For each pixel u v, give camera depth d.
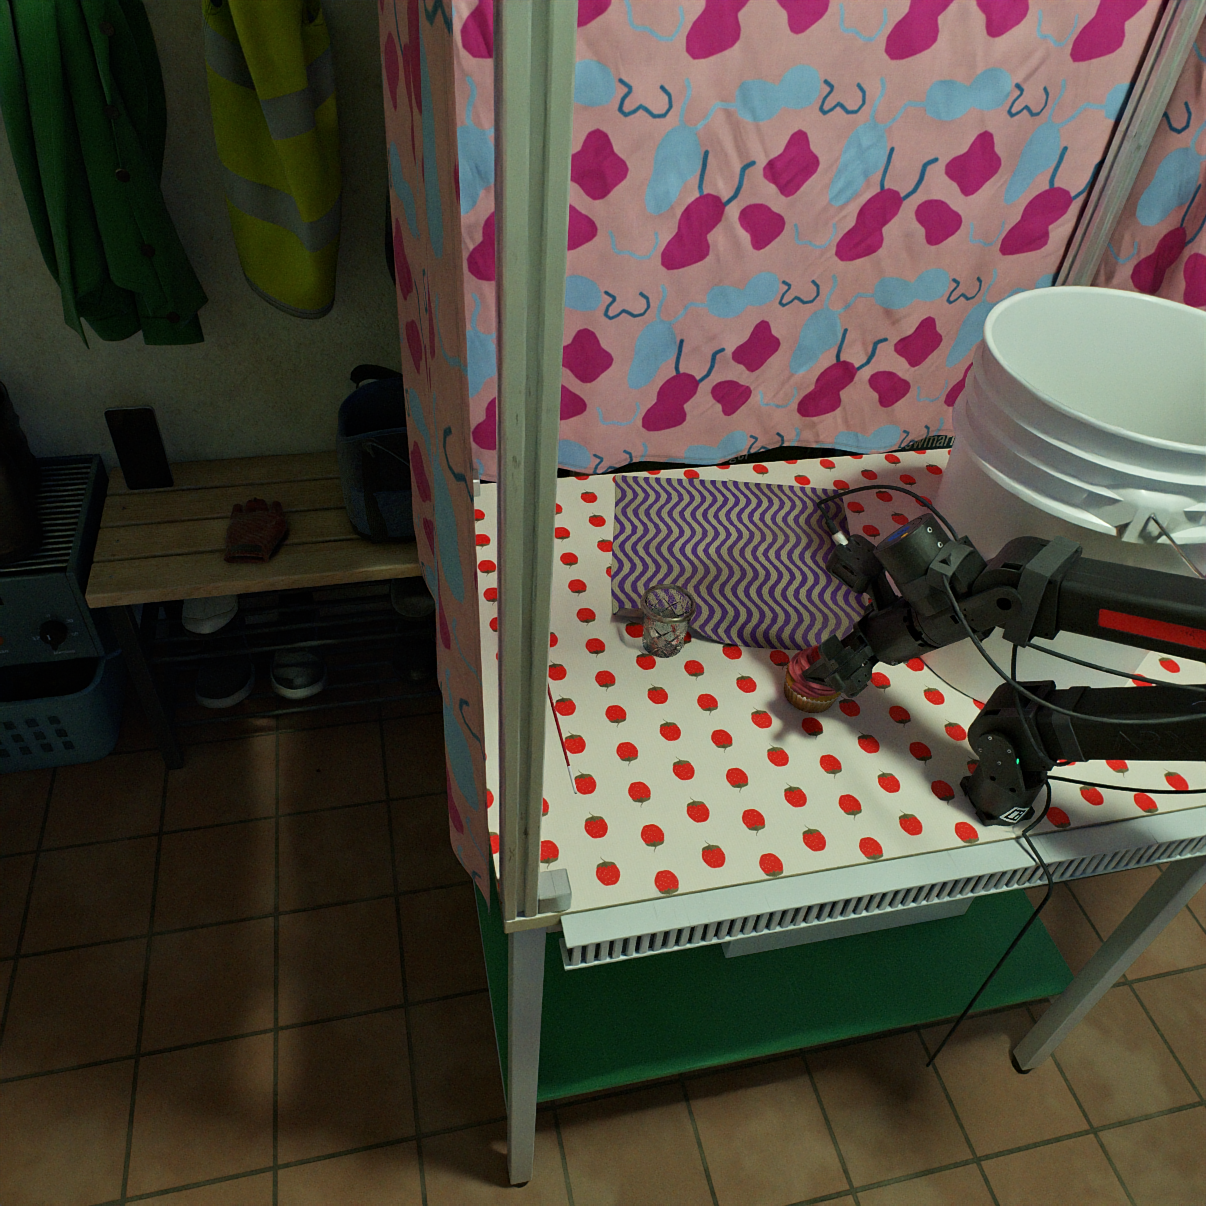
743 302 1.231
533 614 0.617
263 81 1.285
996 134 1.155
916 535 0.873
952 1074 1.557
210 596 1.601
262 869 1.734
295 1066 1.497
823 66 1.065
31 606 1.578
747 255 1.190
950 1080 1.550
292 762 1.904
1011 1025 1.622
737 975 1.411
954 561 0.864
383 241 1.641
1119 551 0.908
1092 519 0.887
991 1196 1.433
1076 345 1.071
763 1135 1.472
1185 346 1.030
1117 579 0.790
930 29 1.076
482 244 1.113
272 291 1.549
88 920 1.643
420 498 1.071
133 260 1.401
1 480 1.584
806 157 1.132
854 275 1.266
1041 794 1.008
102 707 1.800
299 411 1.818
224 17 1.296
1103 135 1.193
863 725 1.059
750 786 0.990
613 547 1.245
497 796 0.960
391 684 2.066
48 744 1.800
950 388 1.435
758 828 0.954
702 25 1.016
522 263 0.458
